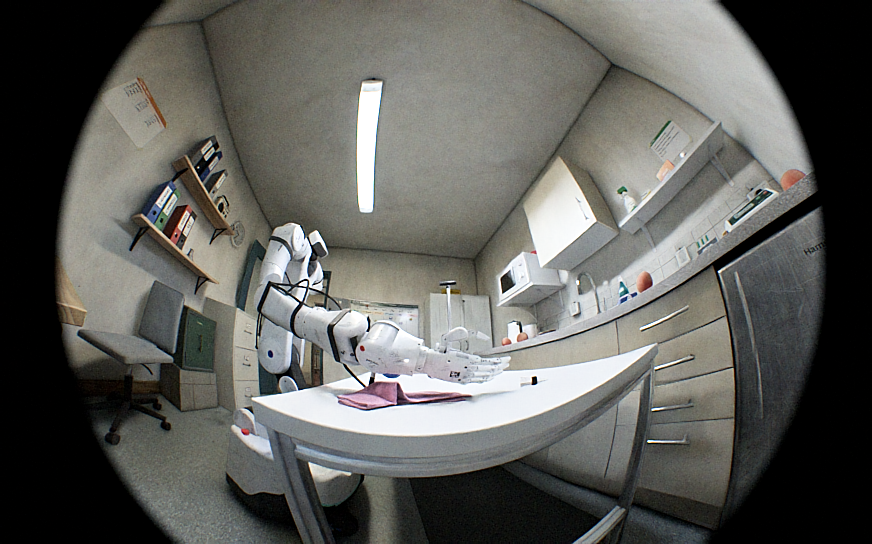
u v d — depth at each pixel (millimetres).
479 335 385
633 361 222
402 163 1824
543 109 1188
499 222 2700
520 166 1838
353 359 377
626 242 917
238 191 1363
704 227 285
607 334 553
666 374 232
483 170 1924
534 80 940
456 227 2799
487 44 704
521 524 197
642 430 161
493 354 1469
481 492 512
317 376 5380
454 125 1455
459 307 2723
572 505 199
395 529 215
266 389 1658
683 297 241
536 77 907
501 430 153
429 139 1589
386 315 2850
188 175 428
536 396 255
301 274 711
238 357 959
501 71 925
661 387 230
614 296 997
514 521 226
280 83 684
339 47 605
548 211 1340
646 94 363
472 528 228
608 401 195
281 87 725
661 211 595
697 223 332
